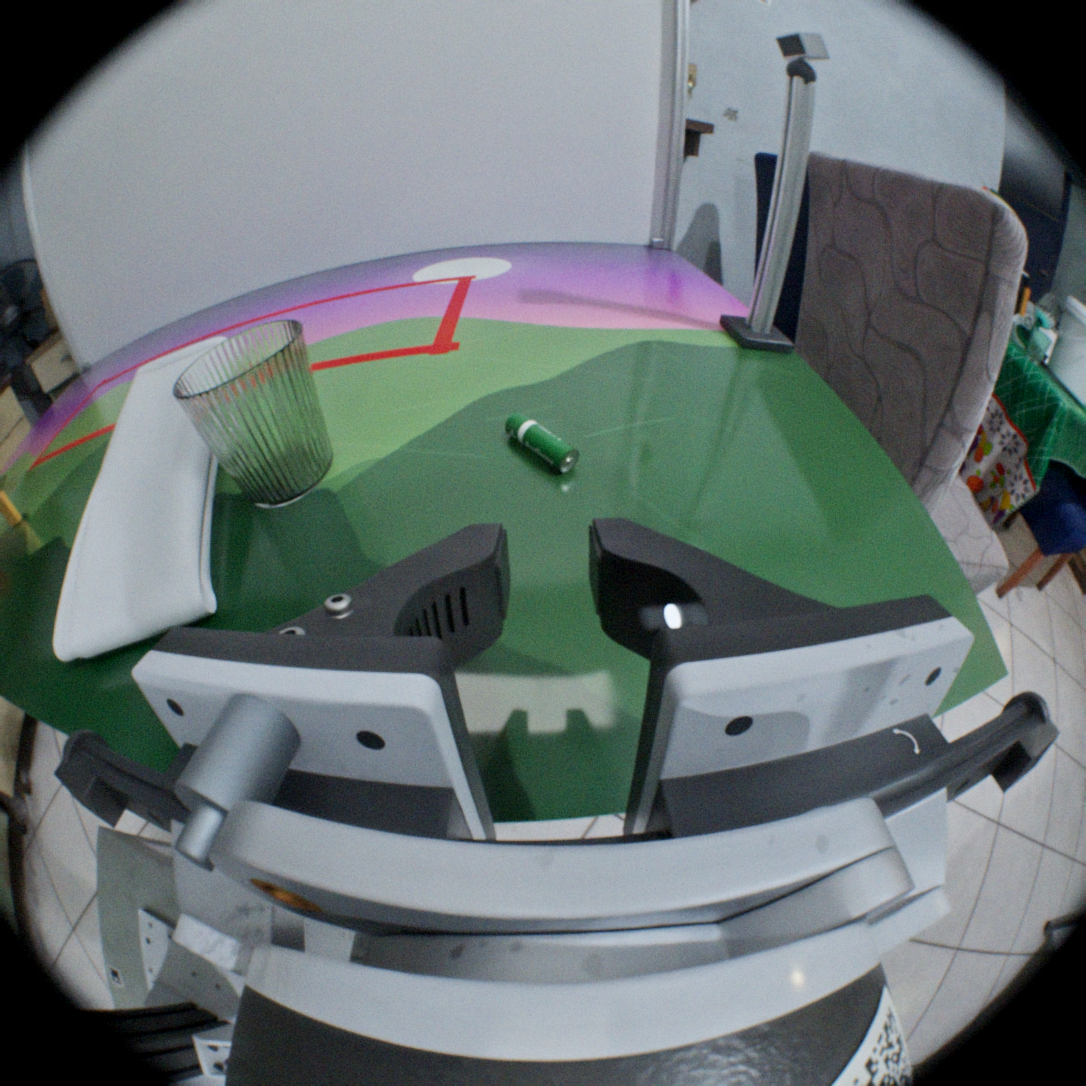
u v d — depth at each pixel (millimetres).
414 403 281
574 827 691
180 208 404
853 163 301
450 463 239
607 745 144
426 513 215
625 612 88
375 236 567
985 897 359
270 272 573
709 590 68
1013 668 766
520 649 169
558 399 280
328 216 519
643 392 287
